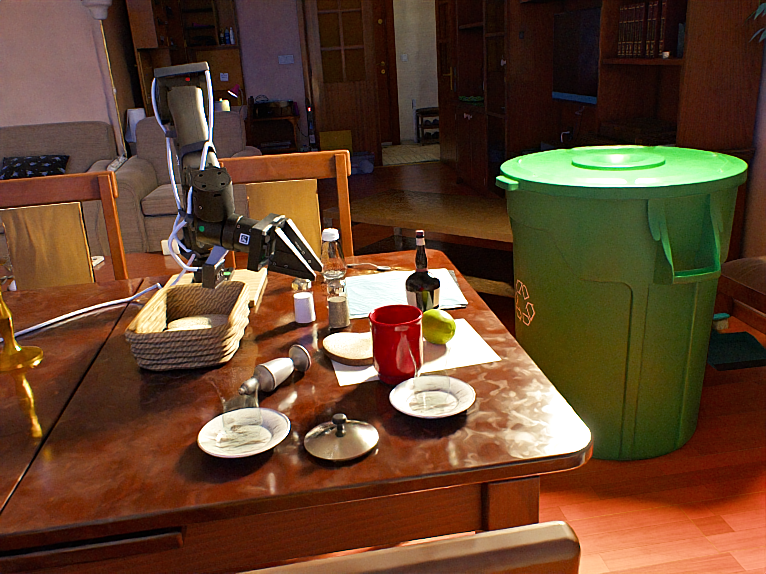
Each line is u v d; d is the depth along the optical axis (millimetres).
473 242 4376
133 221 4330
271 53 6892
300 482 770
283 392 978
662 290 1827
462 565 364
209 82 1193
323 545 864
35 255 1800
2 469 833
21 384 1058
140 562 832
